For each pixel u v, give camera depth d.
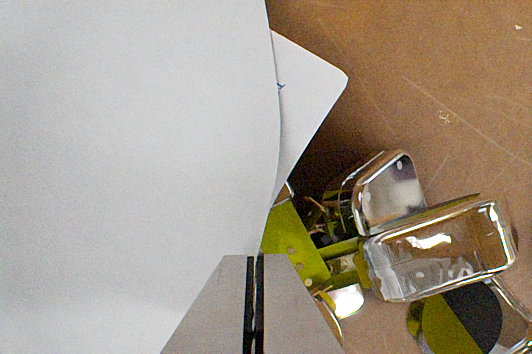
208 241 0.150
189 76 0.152
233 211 0.147
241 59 0.155
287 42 0.161
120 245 0.145
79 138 0.142
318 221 0.205
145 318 0.148
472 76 0.236
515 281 0.262
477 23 0.233
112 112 0.145
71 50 0.143
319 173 0.217
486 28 0.235
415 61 0.225
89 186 0.142
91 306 0.141
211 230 0.150
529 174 0.256
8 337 0.130
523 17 0.241
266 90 0.152
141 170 0.147
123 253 0.146
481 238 0.127
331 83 0.159
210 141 0.149
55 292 0.137
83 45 0.145
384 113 0.224
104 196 0.144
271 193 0.137
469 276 0.128
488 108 0.242
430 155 0.235
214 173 0.149
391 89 0.223
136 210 0.147
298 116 0.155
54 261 0.137
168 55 0.152
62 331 0.137
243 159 0.147
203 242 0.150
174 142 0.149
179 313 0.150
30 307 0.134
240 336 0.101
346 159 0.221
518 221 0.258
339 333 0.180
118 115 0.146
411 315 0.206
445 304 0.198
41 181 0.137
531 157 0.255
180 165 0.149
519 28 0.242
